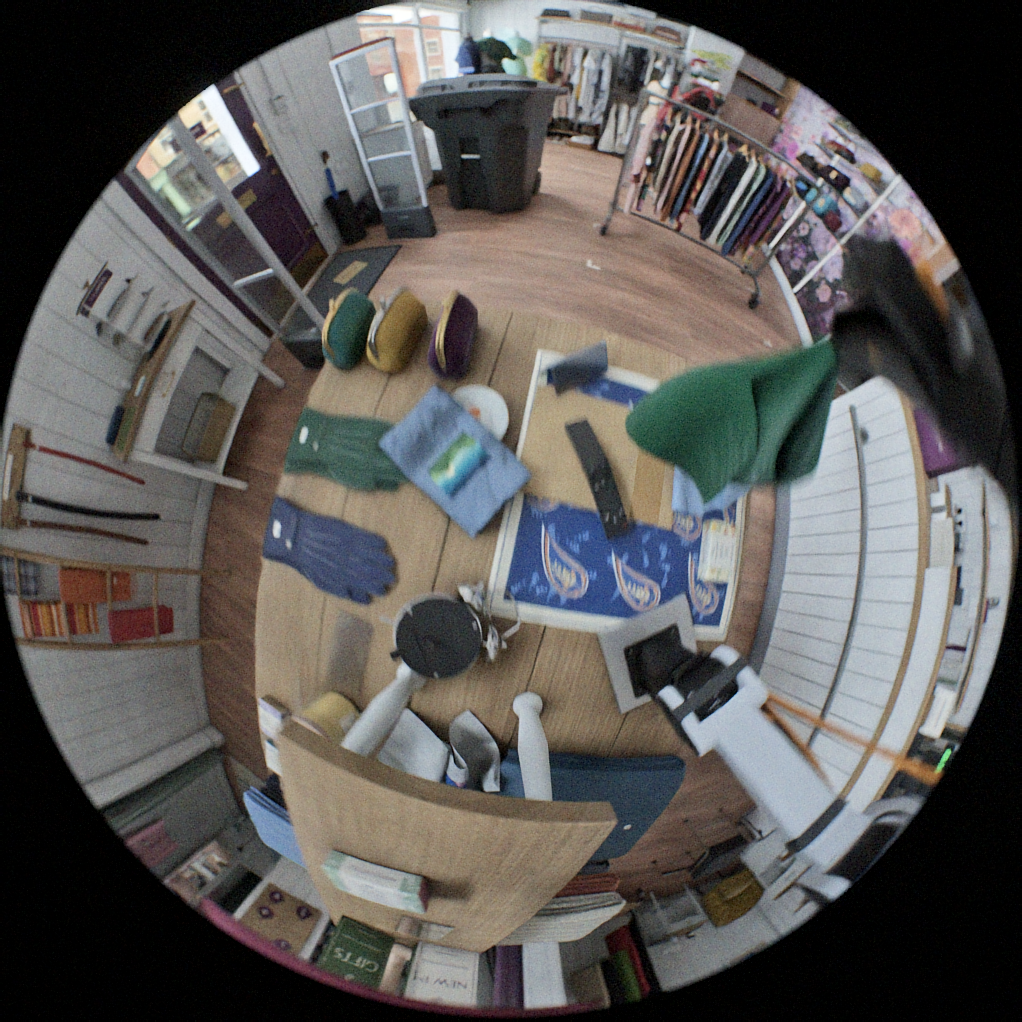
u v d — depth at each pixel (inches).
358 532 14.81
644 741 13.31
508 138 31.52
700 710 7.82
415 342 16.42
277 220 32.31
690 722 7.50
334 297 53.15
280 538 14.36
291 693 13.64
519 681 14.06
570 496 15.21
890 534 16.58
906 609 10.70
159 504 31.05
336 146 27.93
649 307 52.31
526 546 15.04
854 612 19.40
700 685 8.47
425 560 14.96
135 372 18.03
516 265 53.79
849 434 26.39
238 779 34.72
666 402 10.09
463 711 13.79
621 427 15.74
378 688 13.92
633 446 15.59
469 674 14.12
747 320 53.16
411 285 53.13
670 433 10.44
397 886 3.04
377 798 4.42
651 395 11.59
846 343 2.45
